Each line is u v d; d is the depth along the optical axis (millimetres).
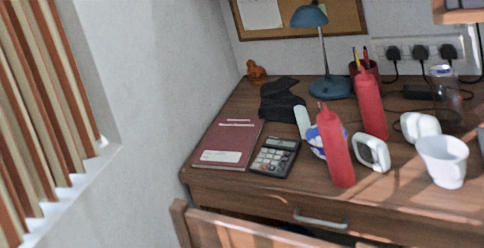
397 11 1344
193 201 1313
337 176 1014
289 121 1308
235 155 1206
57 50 949
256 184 1100
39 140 920
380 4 1359
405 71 1398
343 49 1466
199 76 1433
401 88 1332
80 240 929
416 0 1309
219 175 1170
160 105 1224
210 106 1473
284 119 1327
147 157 1148
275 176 1102
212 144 1285
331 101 1358
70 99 980
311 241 764
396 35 1371
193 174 1205
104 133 1093
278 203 1096
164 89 1250
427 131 1048
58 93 978
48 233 863
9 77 833
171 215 918
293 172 1105
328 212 1032
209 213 886
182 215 906
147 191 1133
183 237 922
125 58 1115
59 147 965
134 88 1132
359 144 1057
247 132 1293
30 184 850
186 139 1320
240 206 1163
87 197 956
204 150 1268
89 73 1042
